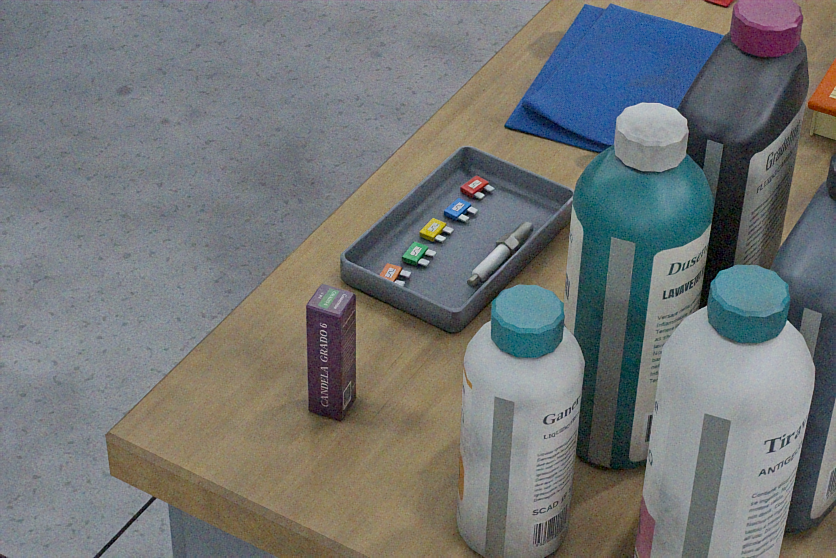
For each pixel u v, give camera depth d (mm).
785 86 1227
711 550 1096
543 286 1391
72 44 3099
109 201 2813
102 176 2855
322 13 3176
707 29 1633
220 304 2656
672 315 1176
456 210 1437
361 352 1338
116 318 2632
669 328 1183
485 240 1423
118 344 2594
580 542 1216
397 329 1356
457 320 1344
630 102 1546
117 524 2363
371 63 3076
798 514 1204
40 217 2784
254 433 1280
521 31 1625
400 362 1331
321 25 3151
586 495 1245
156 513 2377
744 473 1056
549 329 1094
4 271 2697
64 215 2788
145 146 2909
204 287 2681
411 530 1221
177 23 3147
